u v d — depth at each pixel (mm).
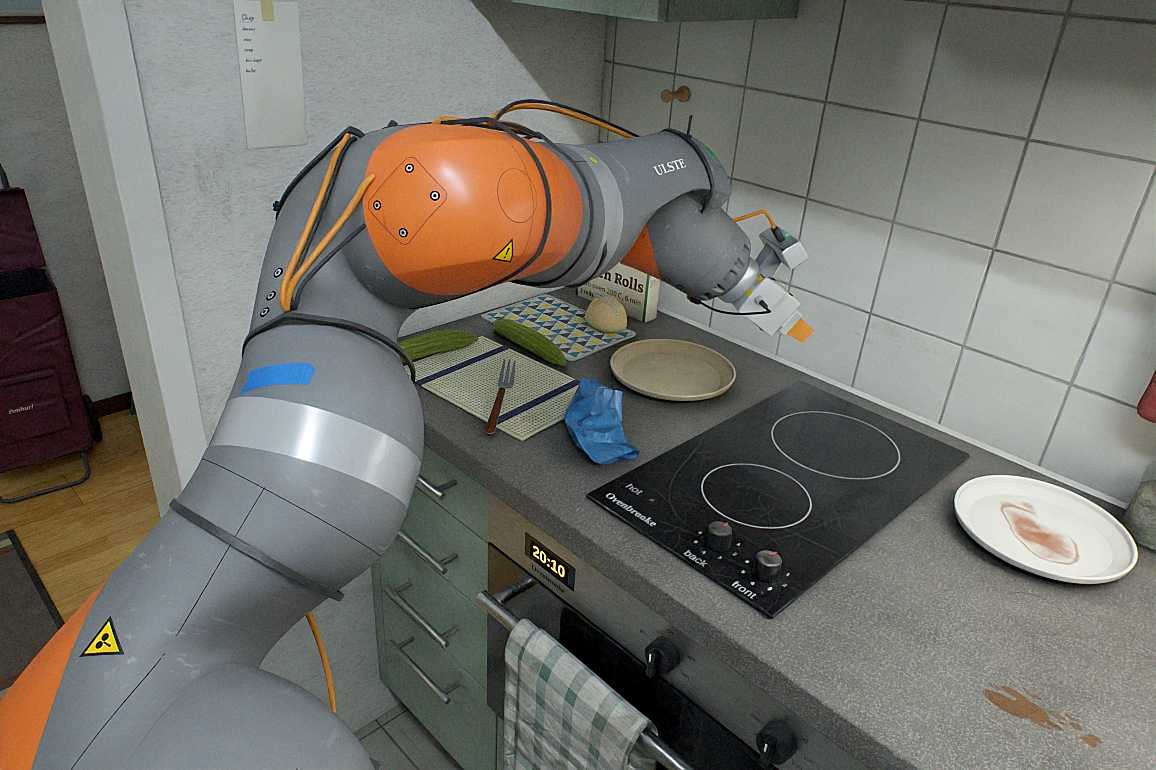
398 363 578
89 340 2757
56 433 2434
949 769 742
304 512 487
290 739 448
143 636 458
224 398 1276
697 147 865
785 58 1285
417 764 1740
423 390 1301
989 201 1130
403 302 614
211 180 1135
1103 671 855
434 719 1632
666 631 970
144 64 1024
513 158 572
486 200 553
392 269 574
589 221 715
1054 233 1083
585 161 744
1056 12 1008
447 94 1344
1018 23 1041
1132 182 1004
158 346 1153
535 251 600
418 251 559
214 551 475
